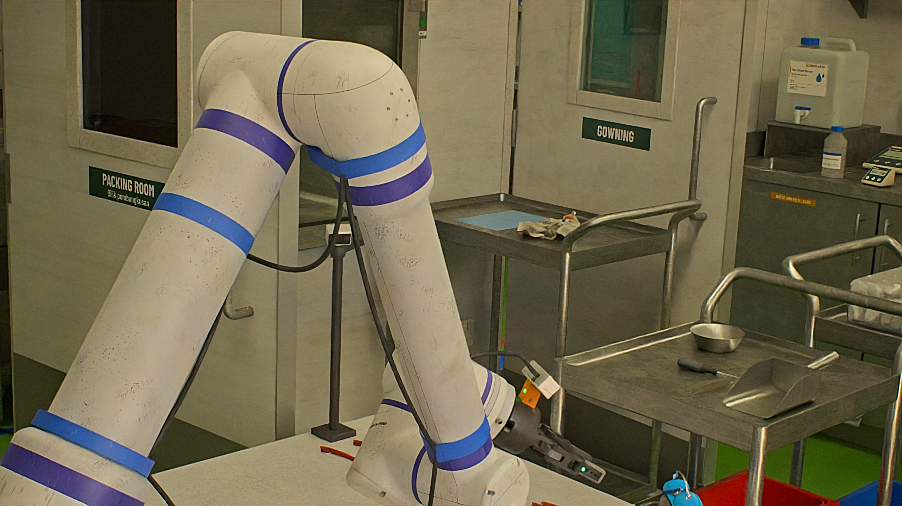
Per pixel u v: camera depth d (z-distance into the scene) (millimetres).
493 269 4009
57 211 2859
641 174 3703
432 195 3904
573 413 4020
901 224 4270
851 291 2563
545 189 4007
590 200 3866
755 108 4965
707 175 3523
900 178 4516
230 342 2542
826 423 2253
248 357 2514
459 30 3852
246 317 2501
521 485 1783
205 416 2626
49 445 1401
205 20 2454
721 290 2708
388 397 1883
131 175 2669
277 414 2485
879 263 4295
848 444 4561
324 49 1495
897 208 4272
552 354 4064
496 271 4001
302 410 3717
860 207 4364
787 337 4625
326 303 3702
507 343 4220
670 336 2641
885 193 4268
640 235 3563
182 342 1474
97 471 1400
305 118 1492
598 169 3828
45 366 2976
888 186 4351
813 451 4484
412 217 1552
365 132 1469
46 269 2919
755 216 4654
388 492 1824
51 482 1387
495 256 3994
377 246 1570
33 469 1394
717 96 3468
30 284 2970
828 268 4477
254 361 2504
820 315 2811
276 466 2332
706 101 3446
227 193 1501
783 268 2807
